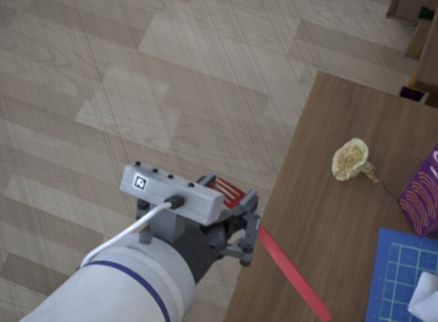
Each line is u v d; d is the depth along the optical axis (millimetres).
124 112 1910
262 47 1975
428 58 984
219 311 1710
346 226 898
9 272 1756
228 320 858
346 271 877
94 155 1866
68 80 1950
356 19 2002
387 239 888
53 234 1789
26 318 502
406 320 850
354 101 962
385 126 947
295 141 942
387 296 861
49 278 1748
